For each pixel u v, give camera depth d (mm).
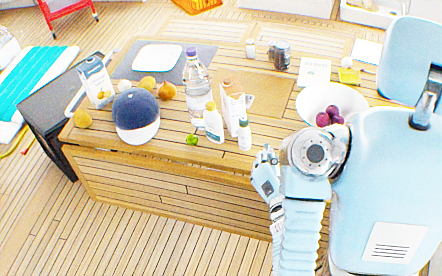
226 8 3005
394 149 631
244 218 1544
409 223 735
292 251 793
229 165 1342
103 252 2125
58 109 2044
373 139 651
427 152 621
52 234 2214
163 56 1628
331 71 1500
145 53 1650
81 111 1475
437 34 521
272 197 1118
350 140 713
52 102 2078
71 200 2300
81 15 3237
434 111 603
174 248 2087
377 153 642
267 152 1138
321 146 706
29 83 2721
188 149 1392
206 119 1308
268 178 1118
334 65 1515
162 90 1461
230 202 1478
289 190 737
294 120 1401
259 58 1572
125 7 3195
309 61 1515
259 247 2036
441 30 520
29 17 3390
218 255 2042
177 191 1529
